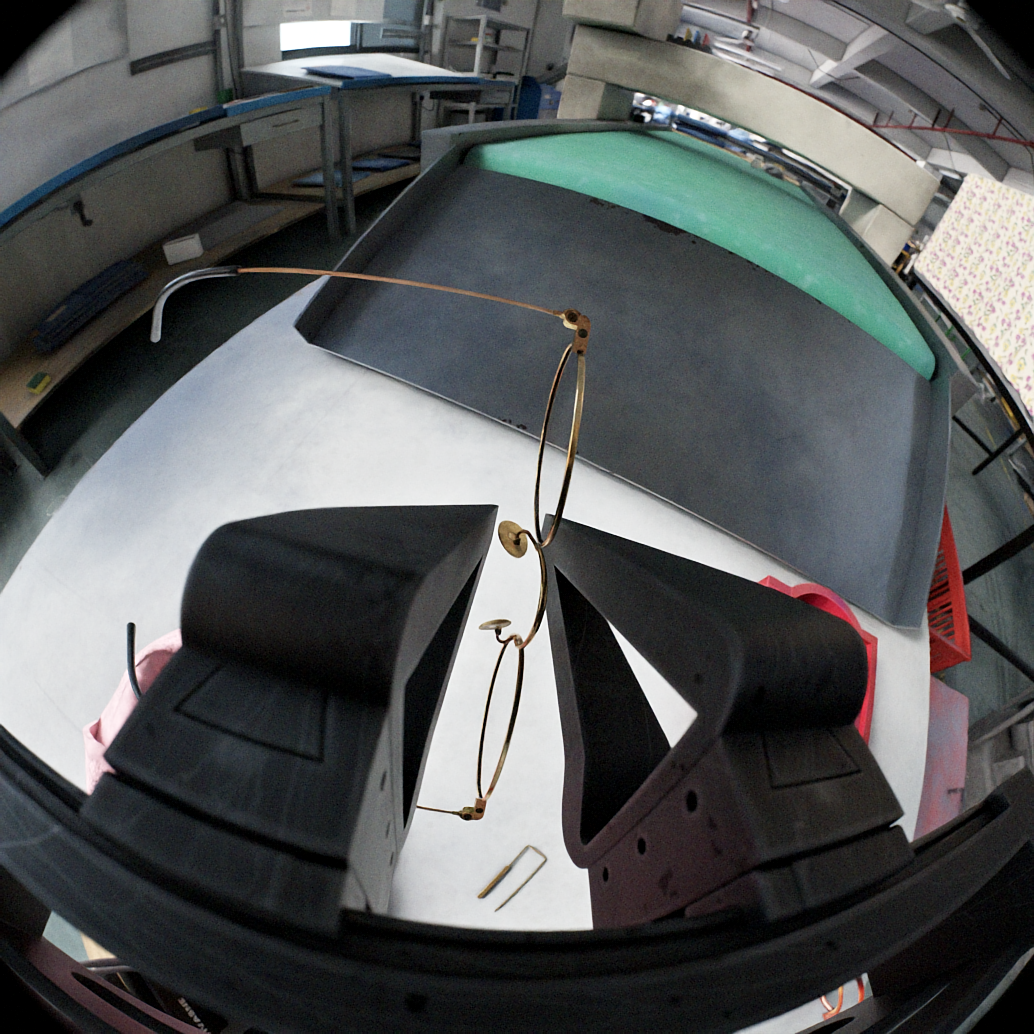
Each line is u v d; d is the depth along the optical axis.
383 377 0.341
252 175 1.544
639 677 0.241
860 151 0.479
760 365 0.315
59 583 0.196
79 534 0.219
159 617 0.208
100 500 0.237
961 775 0.372
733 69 0.477
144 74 0.601
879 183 0.509
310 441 0.296
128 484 0.249
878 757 0.222
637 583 0.051
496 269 0.340
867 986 0.385
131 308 0.981
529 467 0.312
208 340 1.196
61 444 0.878
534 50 2.669
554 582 0.088
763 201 0.514
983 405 2.585
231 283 1.410
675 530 0.302
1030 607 1.197
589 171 0.354
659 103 6.650
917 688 0.256
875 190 0.527
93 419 0.950
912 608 0.258
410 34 1.554
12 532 0.689
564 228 0.346
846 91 4.285
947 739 0.408
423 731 0.056
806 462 0.299
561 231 0.346
